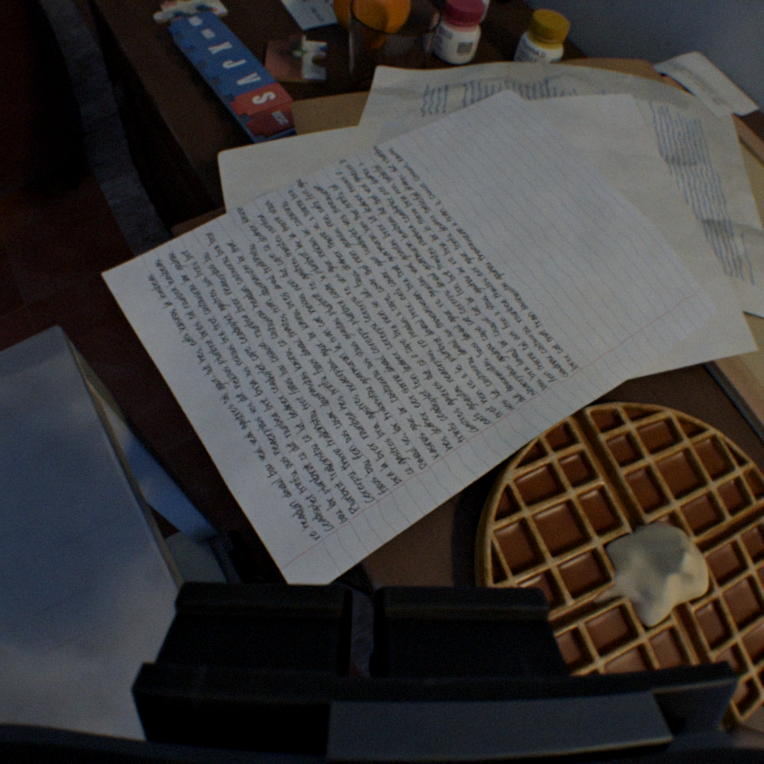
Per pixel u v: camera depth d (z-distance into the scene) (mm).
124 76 731
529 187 361
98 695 235
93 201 1194
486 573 264
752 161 422
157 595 255
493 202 358
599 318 334
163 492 519
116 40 550
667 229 362
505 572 265
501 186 362
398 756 61
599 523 284
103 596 252
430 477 288
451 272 339
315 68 537
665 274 345
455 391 308
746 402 326
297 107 420
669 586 256
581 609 268
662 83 428
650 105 411
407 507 282
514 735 64
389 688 70
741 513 289
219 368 310
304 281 328
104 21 568
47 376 288
